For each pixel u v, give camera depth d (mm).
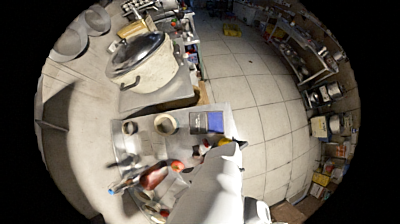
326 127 561
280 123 1107
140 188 177
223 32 1600
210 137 387
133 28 334
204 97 1225
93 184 139
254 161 1062
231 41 1503
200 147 383
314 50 400
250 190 952
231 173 119
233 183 100
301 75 951
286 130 1069
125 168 361
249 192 944
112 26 252
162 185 362
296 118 1068
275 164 991
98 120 301
